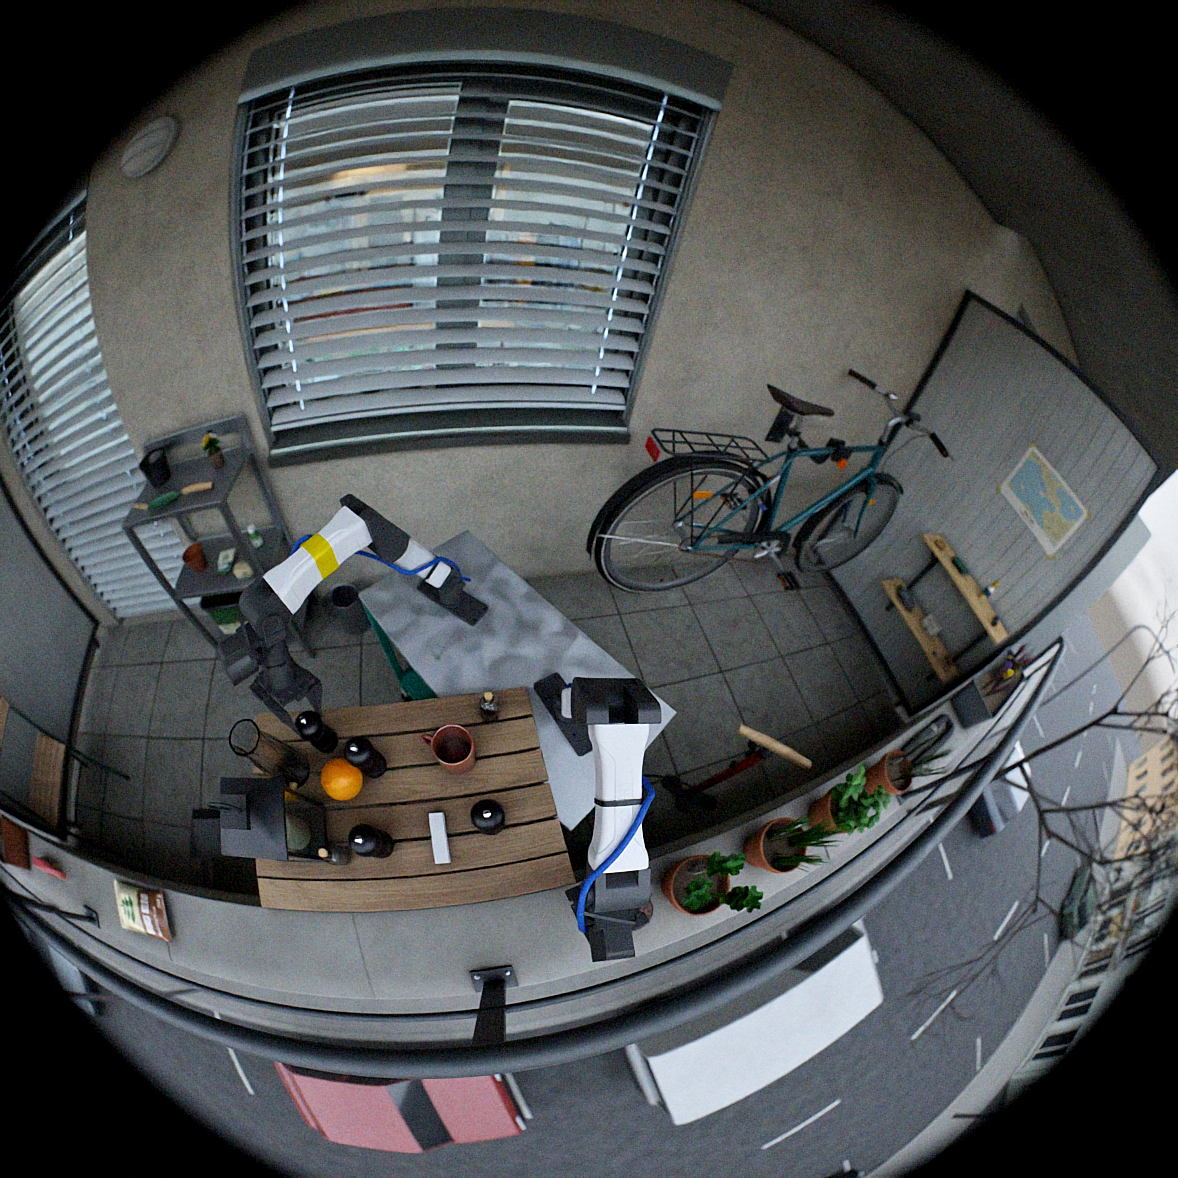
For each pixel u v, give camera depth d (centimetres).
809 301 110.2
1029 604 111.3
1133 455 45.3
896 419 122.6
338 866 54.0
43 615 61.8
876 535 193.3
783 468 127.8
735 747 163.5
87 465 63.2
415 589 101.1
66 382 54.8
